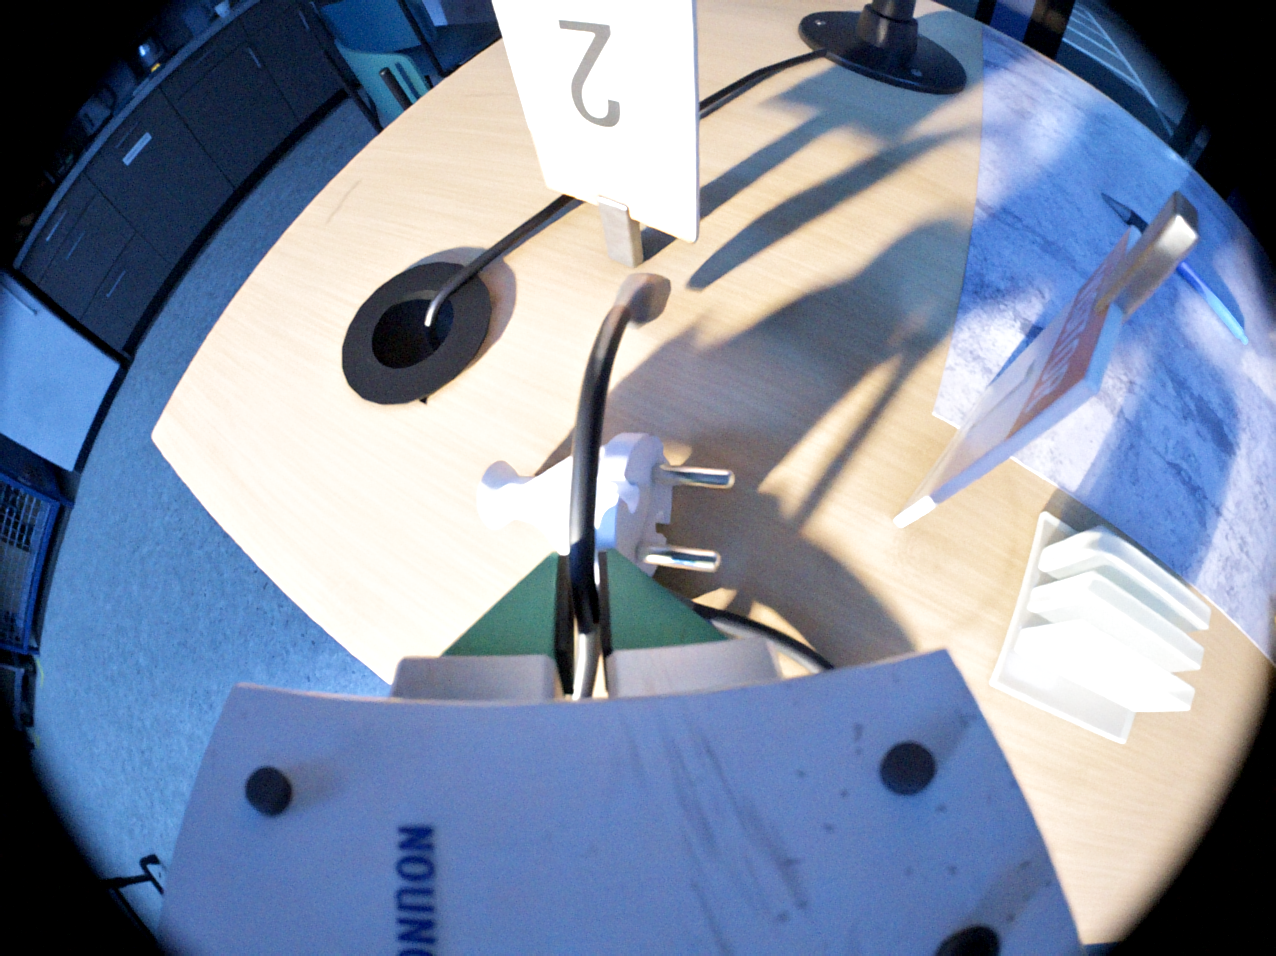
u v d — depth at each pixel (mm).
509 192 191
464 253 182
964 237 169
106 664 1101
